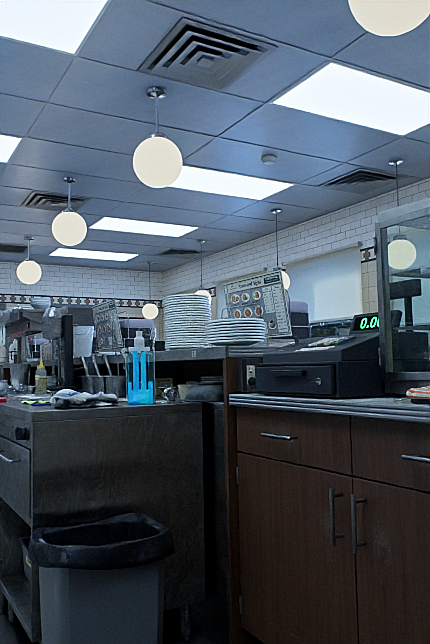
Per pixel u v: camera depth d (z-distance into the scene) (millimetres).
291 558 1815
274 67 3380
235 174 5237
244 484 2053
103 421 2038
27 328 3817
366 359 1728
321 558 1694
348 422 1608
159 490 2121
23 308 4043
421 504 1389
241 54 3223
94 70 3373
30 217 6583
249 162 4948
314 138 4451
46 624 1757
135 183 5447
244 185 5577
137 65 3328
